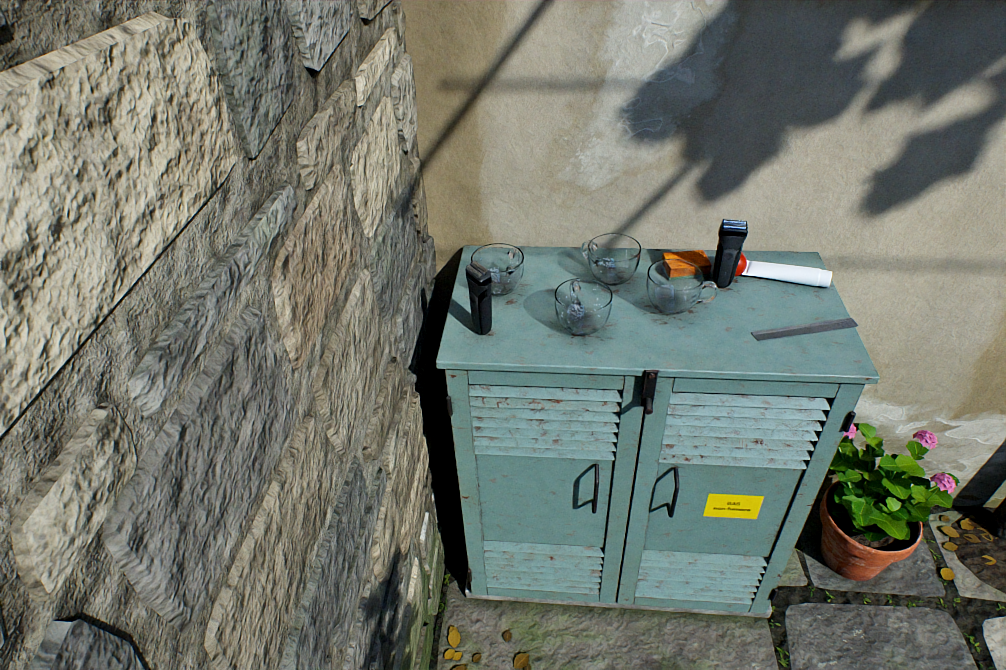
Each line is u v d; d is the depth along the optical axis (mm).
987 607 1842
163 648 570
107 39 469
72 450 449
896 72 1296
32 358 408
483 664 1768
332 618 969
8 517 404
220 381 634
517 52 1333
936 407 1840
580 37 1305
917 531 1808
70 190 432
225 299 636
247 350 684
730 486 1488
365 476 1153
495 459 1499
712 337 1327
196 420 595
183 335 567
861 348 1288
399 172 1323
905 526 1714
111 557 499
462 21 1305
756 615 1834
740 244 1366
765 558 1661
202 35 601
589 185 1504
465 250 1598
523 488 1557
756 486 1480
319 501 918
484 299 1279
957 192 1440
